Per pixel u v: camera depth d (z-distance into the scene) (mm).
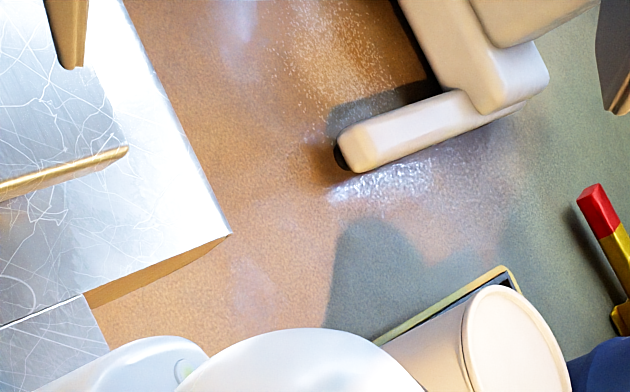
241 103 2117
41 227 447
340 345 297
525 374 1843
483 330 1807
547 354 1907
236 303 1926
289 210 2101
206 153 2006
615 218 2779
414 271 2289
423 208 2387
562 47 3096
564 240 2733
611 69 183
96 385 322
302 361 289
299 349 294
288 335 302
